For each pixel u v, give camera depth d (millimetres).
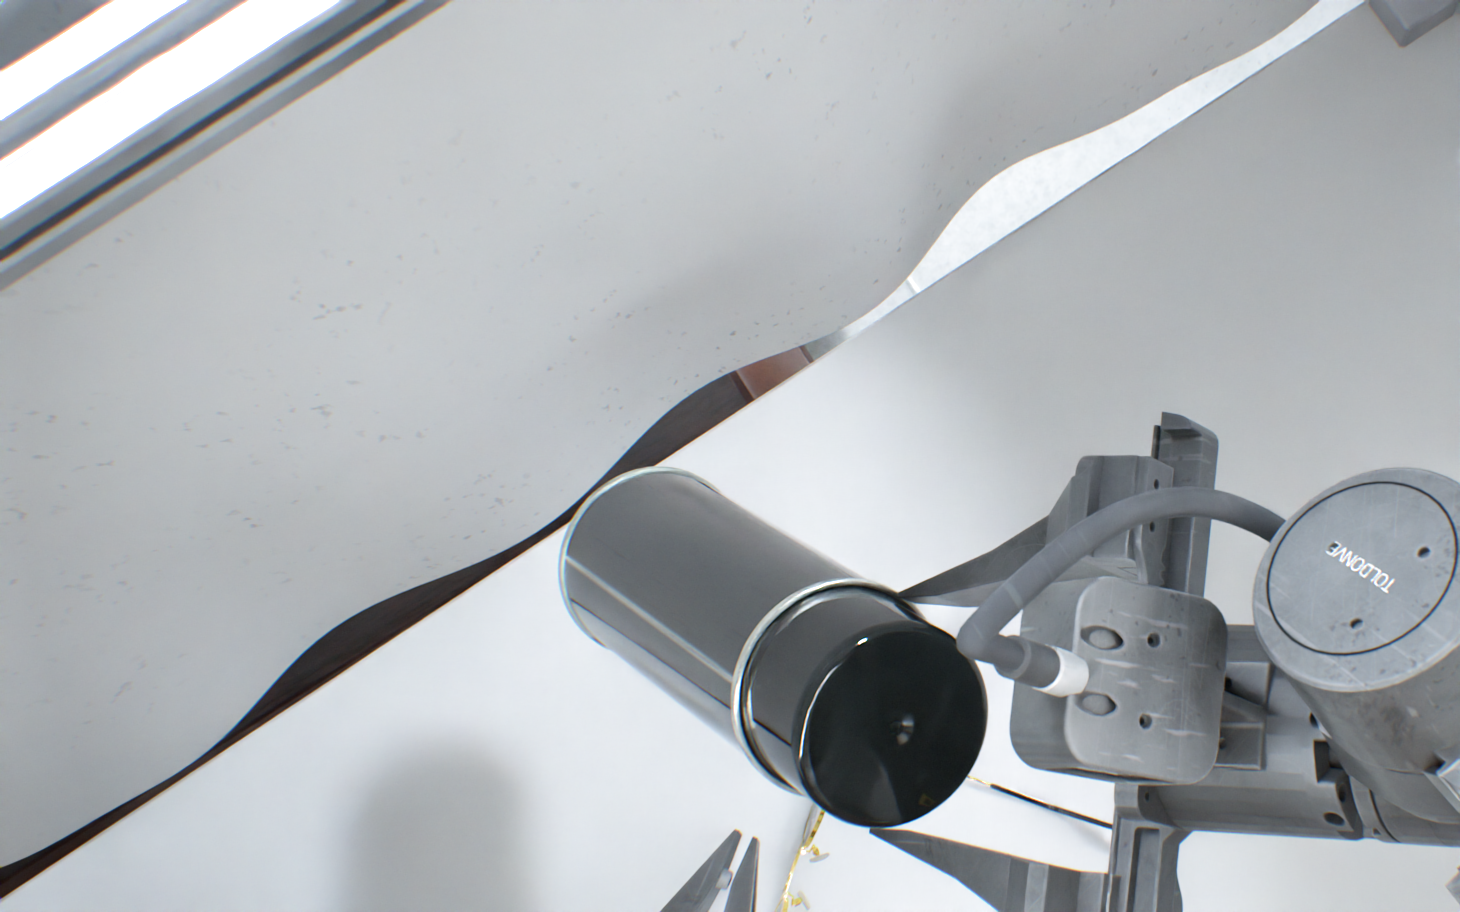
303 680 1869
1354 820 725
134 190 589
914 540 1205
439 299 897
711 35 824
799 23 866
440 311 906
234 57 571
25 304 699
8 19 579
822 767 778
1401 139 1236
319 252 796
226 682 1143
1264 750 722
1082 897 755
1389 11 1224
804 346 2001
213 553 1000
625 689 1194
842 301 1180
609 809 1185
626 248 979
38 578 909
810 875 1180
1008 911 759
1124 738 674
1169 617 686
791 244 1064
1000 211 2052
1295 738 718
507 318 961
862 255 1138
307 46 580
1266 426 1214
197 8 577
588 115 836
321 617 1172
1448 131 1237
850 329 2036
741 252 1044
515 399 1036
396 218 818
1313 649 653
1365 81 1241
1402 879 1179
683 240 1000
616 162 888
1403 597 650
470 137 804
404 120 764
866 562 1203
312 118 723
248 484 936
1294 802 724
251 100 589
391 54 721
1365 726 657
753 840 816
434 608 1901
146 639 1033
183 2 574
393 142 772
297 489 969
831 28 893
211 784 1187
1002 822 1184
